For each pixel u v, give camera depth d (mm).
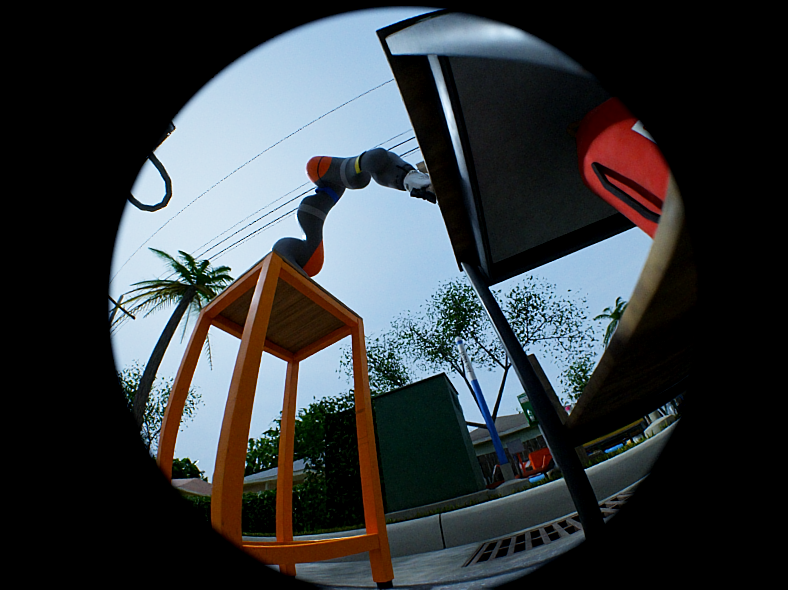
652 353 244
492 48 139
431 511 1408
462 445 1625
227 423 421
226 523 314
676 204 106
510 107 470
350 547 482
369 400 828
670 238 120
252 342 539
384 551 549
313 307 950
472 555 721
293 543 650
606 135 331
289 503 760
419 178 866
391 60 468
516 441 6241
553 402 1731
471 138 506
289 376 1057
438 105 522
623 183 326
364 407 789
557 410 1691
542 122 499
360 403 804
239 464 389
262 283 660
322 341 1069
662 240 128
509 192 613
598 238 761
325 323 1028
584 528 393
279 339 1048
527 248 761
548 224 707
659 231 127
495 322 716
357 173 993
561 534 612
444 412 1794
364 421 762
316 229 1176
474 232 745
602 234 755
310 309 955
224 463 371
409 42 300
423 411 1853
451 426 1721
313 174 1120
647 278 152
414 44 285
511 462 9677
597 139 348
